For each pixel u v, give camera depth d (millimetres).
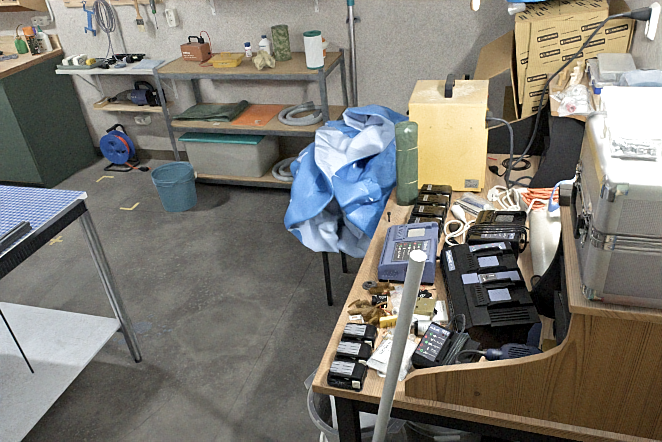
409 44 3338
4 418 1971
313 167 2227
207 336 2582
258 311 2704
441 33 3250
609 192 853
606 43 1985
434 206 1850
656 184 830
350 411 1361
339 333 1453
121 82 4106
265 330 2583
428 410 1240
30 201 2013
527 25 2055
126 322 2364
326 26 3428
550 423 1165
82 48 4046
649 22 1687
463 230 1769
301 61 3351
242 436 2090
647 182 835
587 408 1118
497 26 3140
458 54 3285
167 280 2991
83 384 2390
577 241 1086
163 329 2651
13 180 4112
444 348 1274
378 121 2388
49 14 3972
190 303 2804
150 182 4057
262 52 3347
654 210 848
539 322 1298
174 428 2149
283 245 3186
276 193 3739
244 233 3335
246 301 2778
